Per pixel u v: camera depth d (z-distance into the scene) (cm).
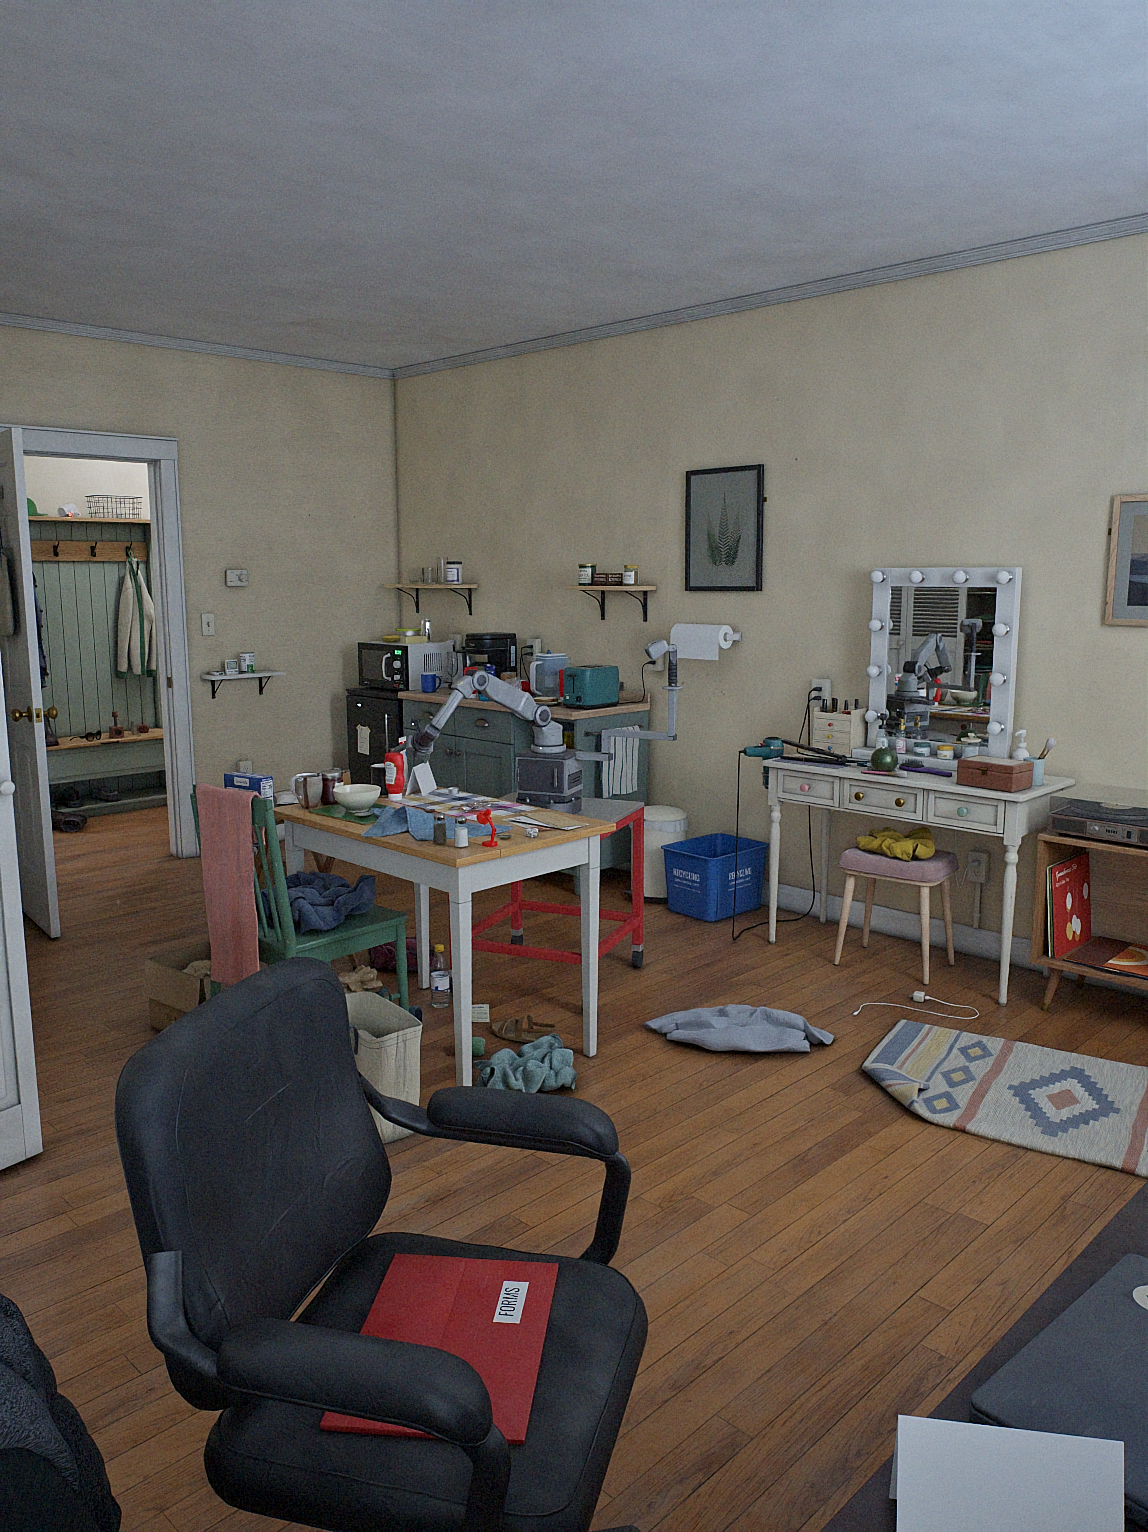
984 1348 220.2
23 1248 253.6
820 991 408.9
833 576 473.0
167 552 575.5
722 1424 200.8
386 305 498.3
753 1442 196.6
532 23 241.7
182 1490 186.3
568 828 334.2
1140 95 278.2
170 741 593.8
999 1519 79.7
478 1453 113.4
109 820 694.4
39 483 692.5
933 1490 80.7
